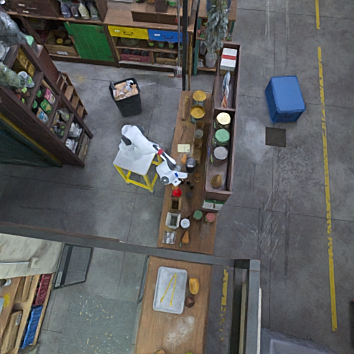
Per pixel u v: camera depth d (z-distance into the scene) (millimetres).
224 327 3038
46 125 2711
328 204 3509
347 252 3304
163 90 4130
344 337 2997
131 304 3123
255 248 3329
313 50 4380
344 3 4731
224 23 1544
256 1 4764
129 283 3203
